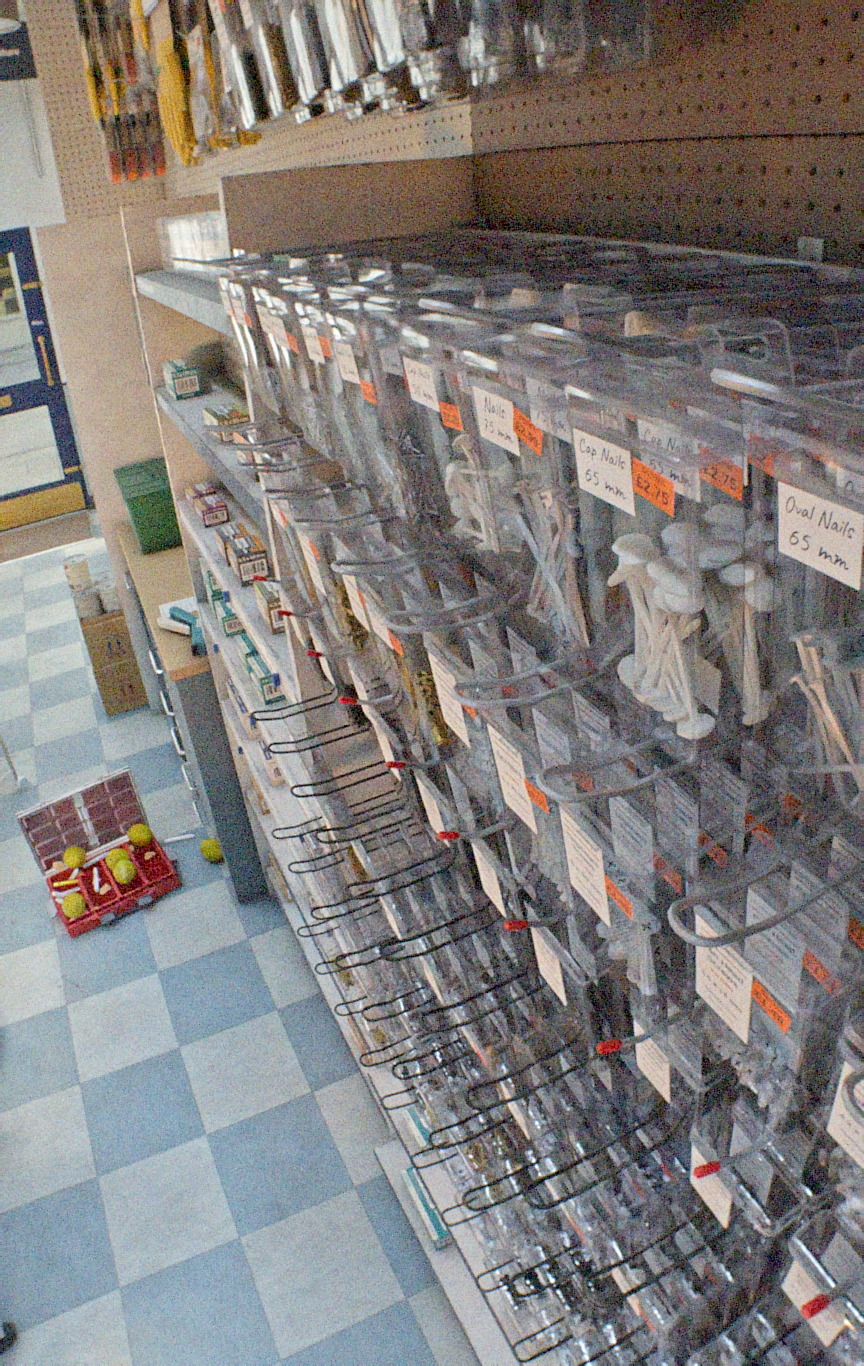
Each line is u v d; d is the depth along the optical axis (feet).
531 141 2.677
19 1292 5.345
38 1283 5.402
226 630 6.394
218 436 4.414
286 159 4.932
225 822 8.230
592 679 1.435
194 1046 7.264
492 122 2.841
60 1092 6.823
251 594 4.938
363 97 2.607
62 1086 6.877
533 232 2.589
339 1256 5.608
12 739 11.642
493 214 3.045
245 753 6.921
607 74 2.233
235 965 8.075
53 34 7.595
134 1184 6.100
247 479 3.899
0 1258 5.549
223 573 5.227
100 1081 6.932
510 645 1.878
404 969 3.515
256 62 2.400
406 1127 5.031
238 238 2.809
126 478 9.691
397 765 2.217
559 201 2.658
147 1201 5.978
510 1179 3.109
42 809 8.645
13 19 5.925
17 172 15.701
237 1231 5.780
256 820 7.803
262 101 2.474
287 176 2.778
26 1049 7.207
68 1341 5.075
